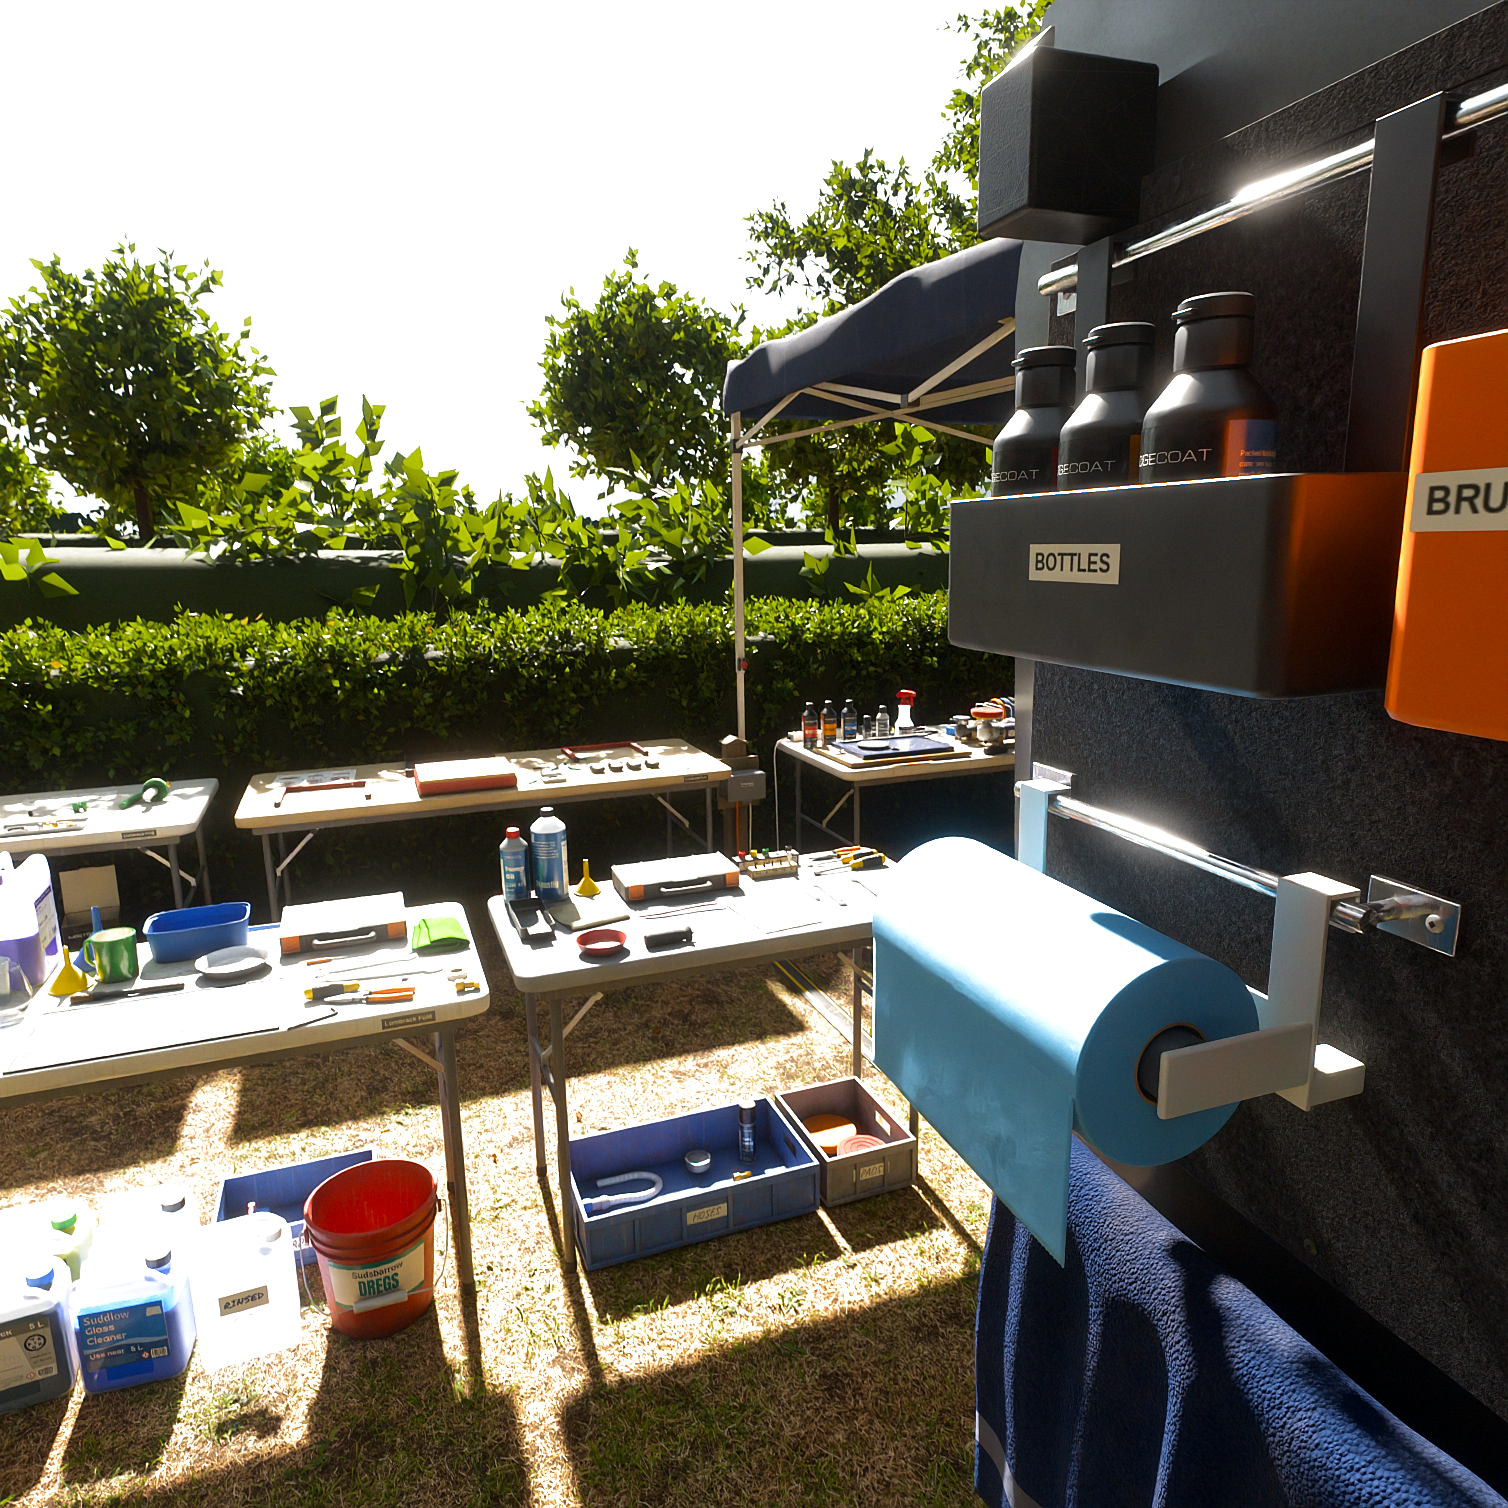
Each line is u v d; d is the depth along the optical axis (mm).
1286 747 522
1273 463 440
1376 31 459
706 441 45510
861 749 4186
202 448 42304
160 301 40293
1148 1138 473
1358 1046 497
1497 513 302
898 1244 2407
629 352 45649
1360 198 459
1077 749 686
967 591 586
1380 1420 471
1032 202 574
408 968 2170
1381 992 482
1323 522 380
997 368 4635
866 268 16119
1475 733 316
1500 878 424
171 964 2232
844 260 17359
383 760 4525
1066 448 506
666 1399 1979
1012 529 538
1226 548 401
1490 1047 434
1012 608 545
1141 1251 599
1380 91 445
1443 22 431
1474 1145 445
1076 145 575
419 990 2080
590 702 4811
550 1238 2450
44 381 37293
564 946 2244
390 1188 2315
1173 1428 559
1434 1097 461
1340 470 480
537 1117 2643
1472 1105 444
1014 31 14920
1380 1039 485
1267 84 515
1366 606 395
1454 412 311
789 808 5295
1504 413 298
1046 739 718
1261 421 429
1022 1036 492
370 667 4357
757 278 18044
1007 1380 740
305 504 8872
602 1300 2244
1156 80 583
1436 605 322
